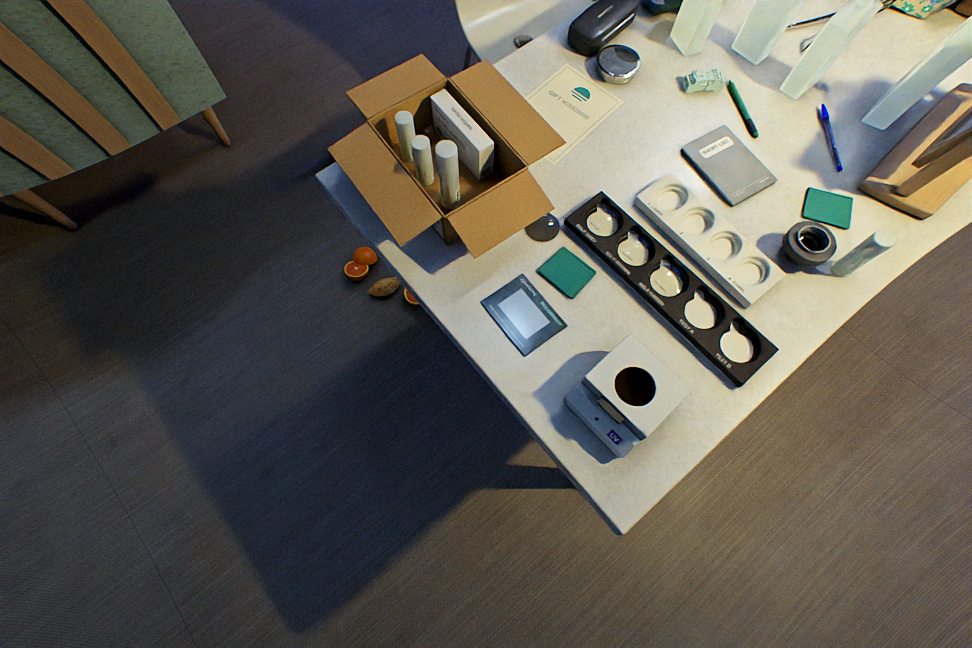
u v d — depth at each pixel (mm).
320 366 1608
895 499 1476
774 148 981
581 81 1039
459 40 2111
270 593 1380
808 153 976
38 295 1691
